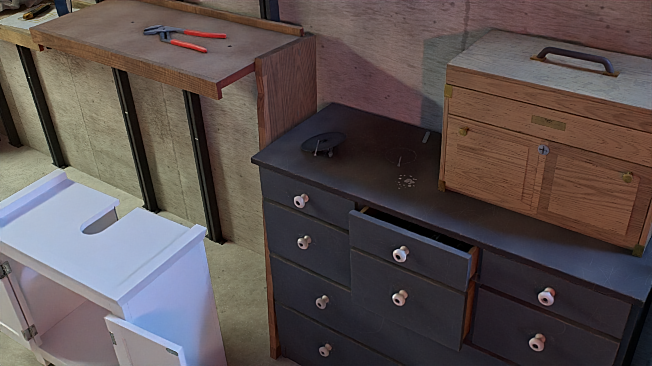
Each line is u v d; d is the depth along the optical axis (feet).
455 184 4.897
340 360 6.282
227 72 5.411
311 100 6.257
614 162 4.041
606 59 4.144
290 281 6.146
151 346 5.160
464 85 4.437
